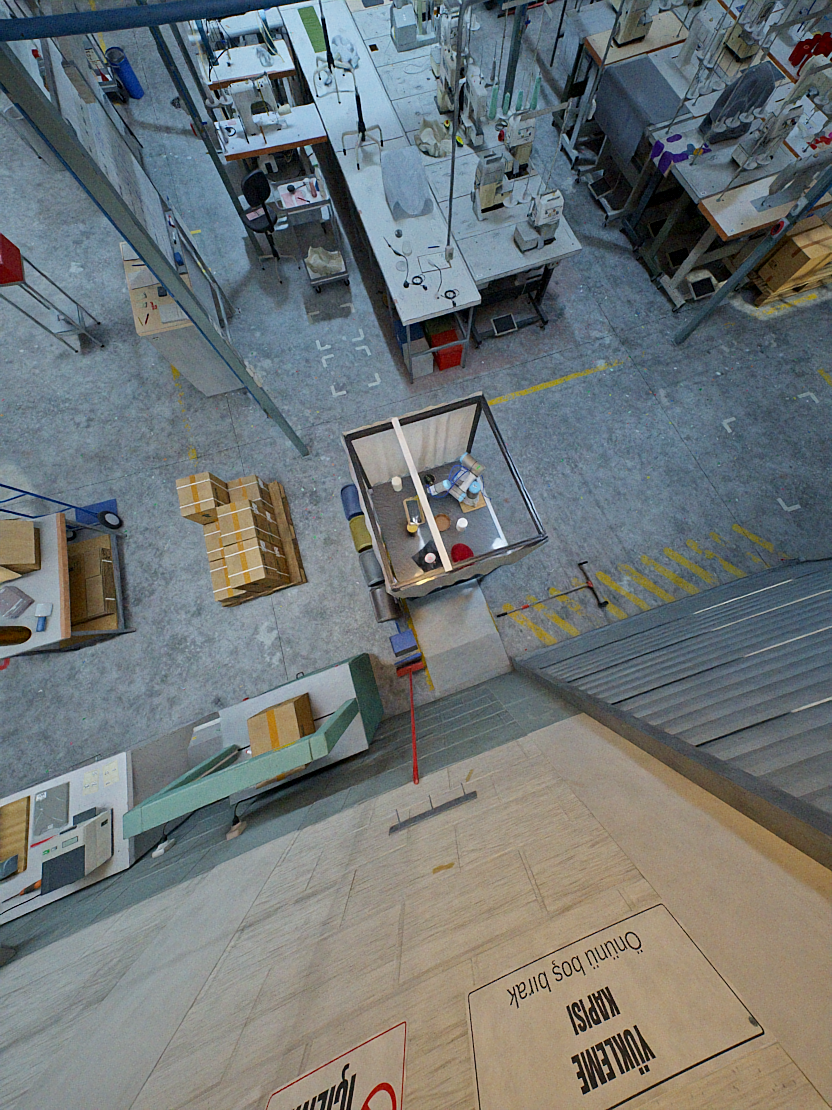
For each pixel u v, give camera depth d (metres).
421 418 1.619
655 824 0.829
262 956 0.877
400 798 1.353
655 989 0.549
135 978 0.980
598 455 3.238
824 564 2.545
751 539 2.990
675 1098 0.455
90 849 1.608
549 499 3.113
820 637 1.438
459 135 3.297
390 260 2.902
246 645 2.764
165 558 2.977
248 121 3.266
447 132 3.252
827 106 3.016
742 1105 0.437
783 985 0.515
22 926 1.569
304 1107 0.571
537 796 1.071
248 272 3.912
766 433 3.281
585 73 4.811
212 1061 0.695
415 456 2.045
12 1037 0.976
